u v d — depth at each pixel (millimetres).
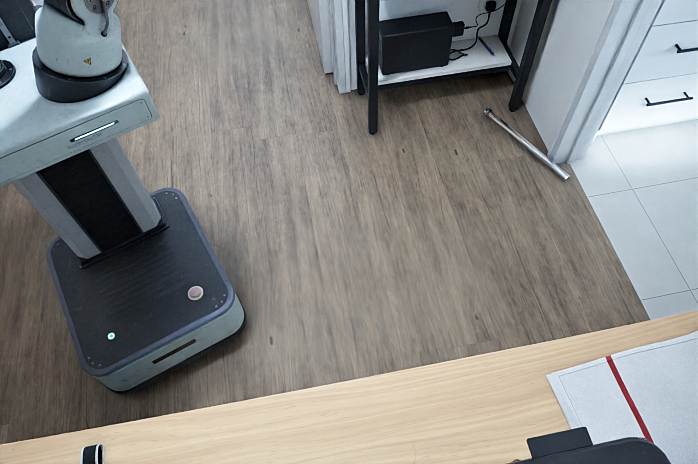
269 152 2280
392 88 2456
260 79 2522
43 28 945
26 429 1700
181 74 2563
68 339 1861
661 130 2266
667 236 1989
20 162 986
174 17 2803
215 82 2523
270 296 1922
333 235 2048
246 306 1904
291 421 812
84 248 1661
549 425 794
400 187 2156
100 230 1640
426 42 2103
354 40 2235
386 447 787
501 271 1939
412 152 2250
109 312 1622
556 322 1828
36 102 1013
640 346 852
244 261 2002
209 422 816
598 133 2252
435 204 2106
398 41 2075
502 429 794
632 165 2172
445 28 2064
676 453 760
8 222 2139
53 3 904
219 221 2102
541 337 1801
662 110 2100
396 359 1781
